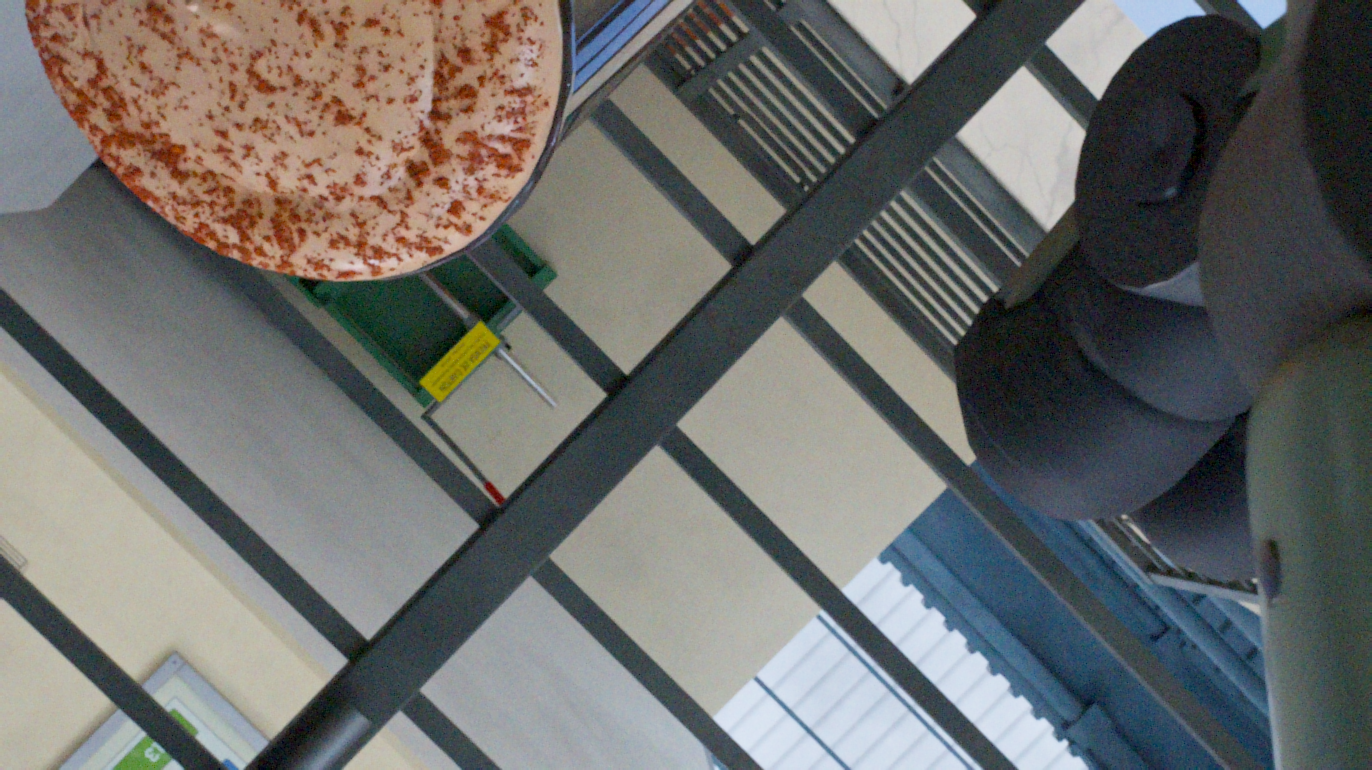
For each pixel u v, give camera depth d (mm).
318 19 296
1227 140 105
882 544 8082
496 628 6490
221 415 5743
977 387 119
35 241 5602
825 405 8014
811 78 1330
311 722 1275
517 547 1294
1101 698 12914
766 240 1318
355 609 5210
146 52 308
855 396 8018
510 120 300
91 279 5787
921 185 1341
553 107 302
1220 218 75
